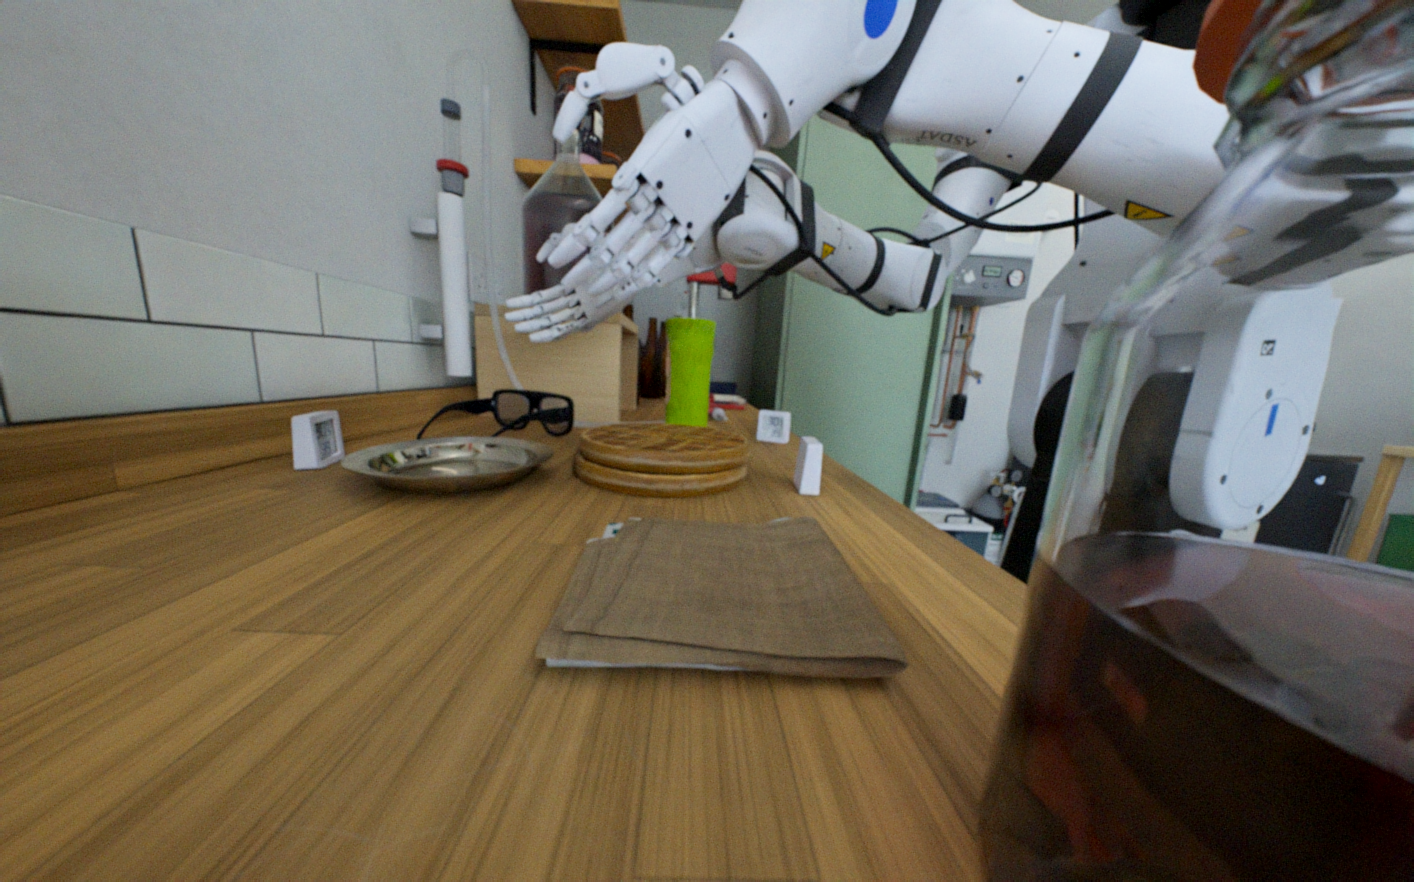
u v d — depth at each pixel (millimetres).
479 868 90
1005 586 230
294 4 419
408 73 585
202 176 349
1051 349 547
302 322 438
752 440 655
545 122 1105
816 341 1353
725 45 271
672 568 211
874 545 276
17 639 149
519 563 224
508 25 871
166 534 233
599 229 302
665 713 133
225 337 366
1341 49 52
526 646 160
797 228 452
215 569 201
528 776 111
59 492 264
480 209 798
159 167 321
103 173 291
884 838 101
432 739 120
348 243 499
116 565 199
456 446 419
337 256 485
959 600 213
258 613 170
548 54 1021
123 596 176
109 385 295
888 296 583
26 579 184
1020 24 271
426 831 97
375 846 93
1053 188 1835
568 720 129
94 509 260
